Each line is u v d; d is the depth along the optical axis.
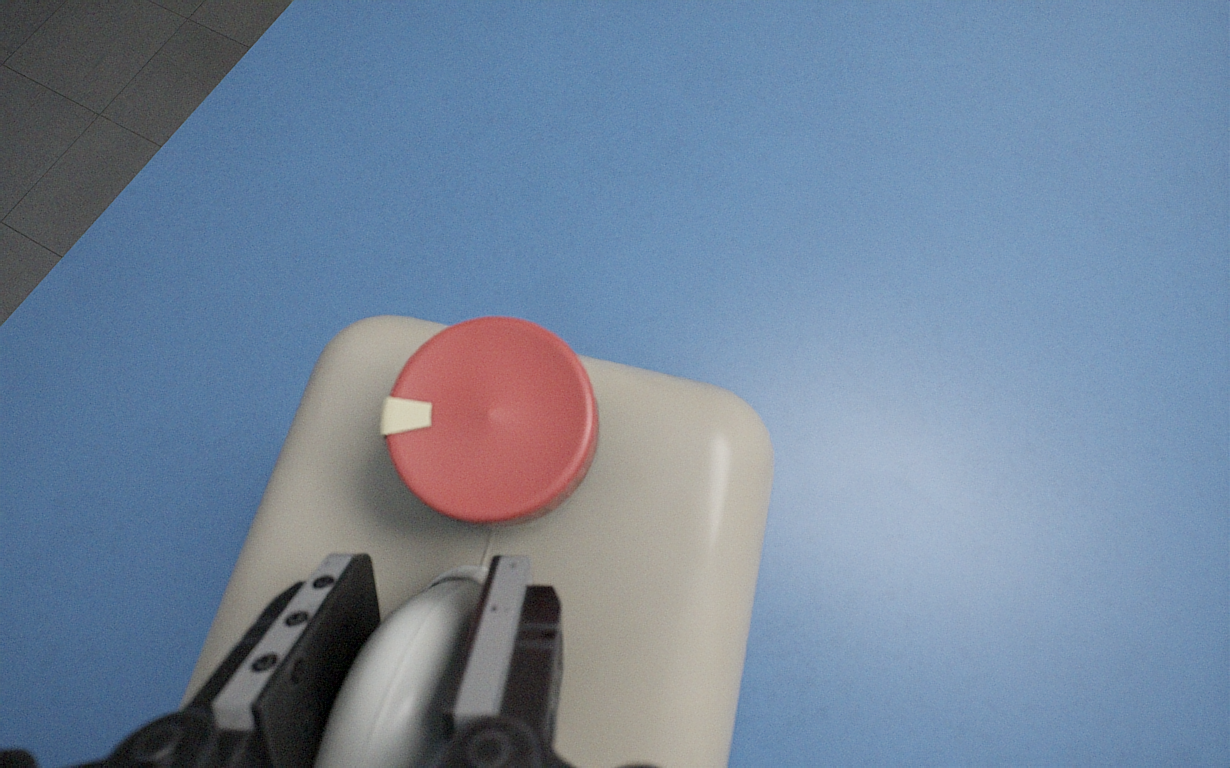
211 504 0.371
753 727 0.327
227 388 0.393
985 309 0.393
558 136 0.442
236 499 0.371
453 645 0.103
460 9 0.480
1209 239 0.402
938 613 0.340
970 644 0.335
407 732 0.091
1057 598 0.341
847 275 0.403
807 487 0.363
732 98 0.447
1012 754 0.319
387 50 0.470
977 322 0.390
